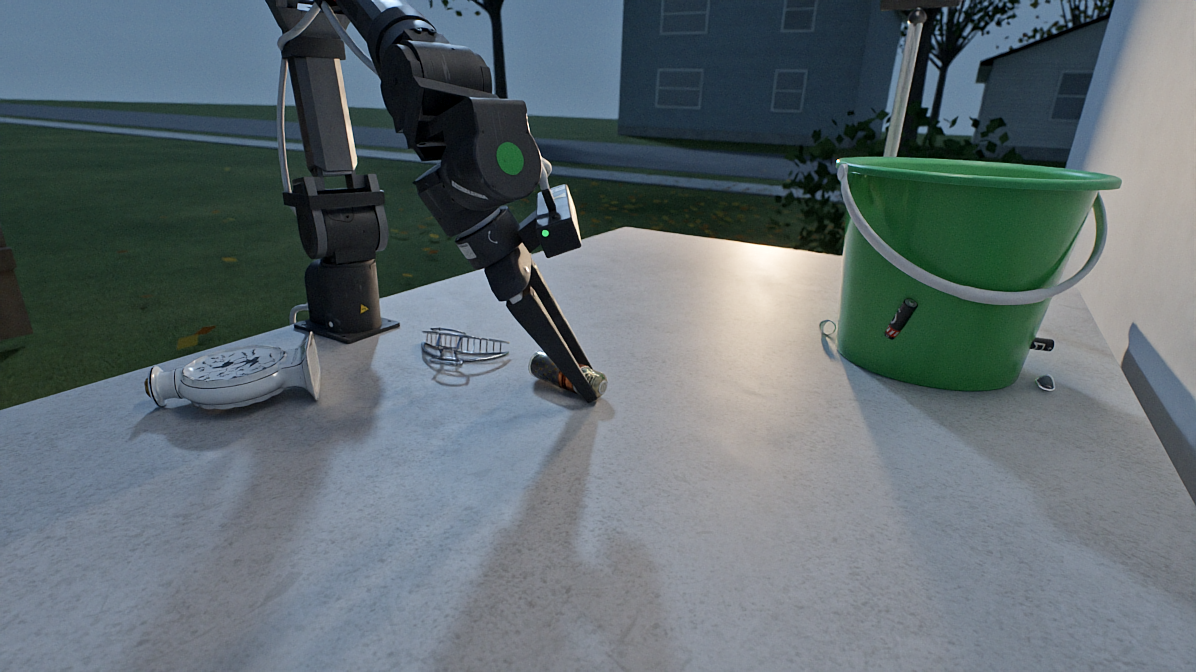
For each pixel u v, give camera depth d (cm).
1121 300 109.1
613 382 64.9
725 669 32.0
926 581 38.6
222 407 54.5
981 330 62.7
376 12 51.9
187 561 38.0
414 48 47.4
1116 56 159.7
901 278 64.1
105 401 57.0
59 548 38.7
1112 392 67.0
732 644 33.5
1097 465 52.5
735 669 32.0
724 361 71.4
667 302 92.5
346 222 70.1
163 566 37.5
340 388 61.3
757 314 88.5
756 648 33.3
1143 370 91.3
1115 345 106.7
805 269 115.3
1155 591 38.5
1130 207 116.7
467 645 32.8
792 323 85.3
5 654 31.3
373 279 74.3
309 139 68.1
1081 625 35.7
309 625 33.7
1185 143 95.8
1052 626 35.5
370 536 40.7
